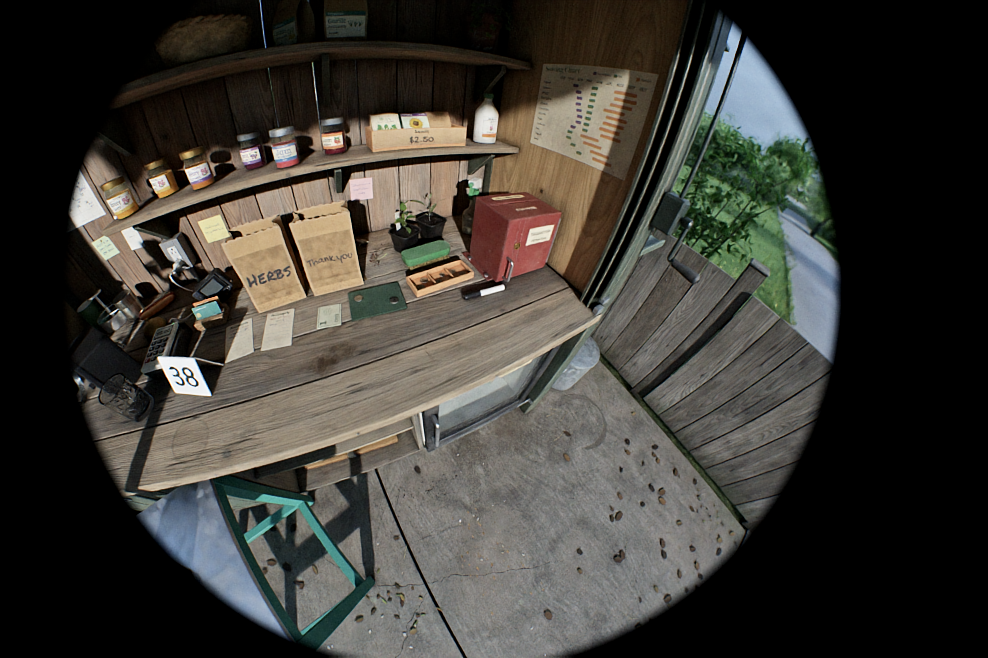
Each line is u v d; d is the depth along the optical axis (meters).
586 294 0.704
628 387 1.414
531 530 0.828
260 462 0.351
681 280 0.961
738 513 0.698
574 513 0.870
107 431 0.274
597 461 1.055
